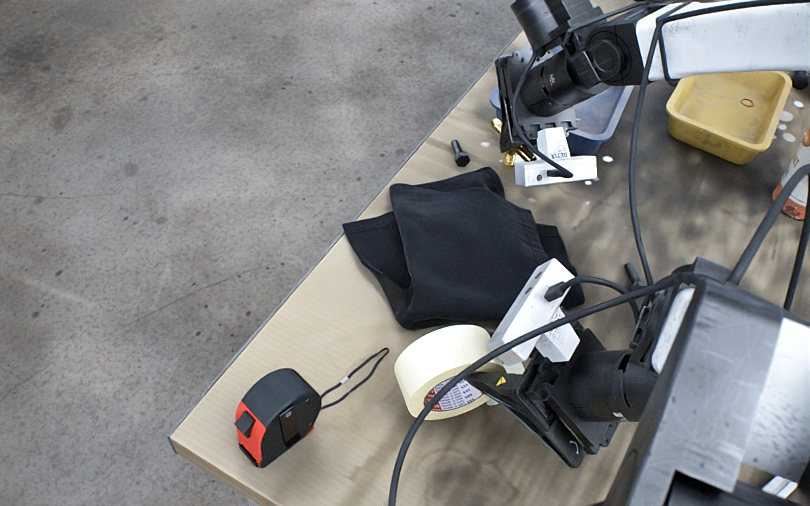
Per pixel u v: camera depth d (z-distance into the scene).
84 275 1.834
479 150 0.931
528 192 0.885
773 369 0.258
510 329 0.532
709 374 0.230
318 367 0.709
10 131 2.190
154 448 1.536
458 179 0.882
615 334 0.753
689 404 0.227
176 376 1.658
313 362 0.713
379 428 0.669
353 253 0.807
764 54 0.537
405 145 2.225
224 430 0.659
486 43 2.619
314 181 2.102
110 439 1.543
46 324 1.728
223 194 2.050
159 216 1.983
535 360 0.583
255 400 0.601
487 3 2.808
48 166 2.093
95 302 1.781
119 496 1.459
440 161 0.914
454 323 0.752
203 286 1.833
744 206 0.890
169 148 2.167
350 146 2.210
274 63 2.475
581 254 0.823
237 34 2.584
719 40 0.561
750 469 0.656
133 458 1.518
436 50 2.572
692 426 0.224
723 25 0.552
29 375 1.632
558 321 0.459
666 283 0.426
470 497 0.629
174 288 1.824
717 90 1.045
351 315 0.752
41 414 1.569
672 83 0.613
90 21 2.613
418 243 0.776
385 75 2.457
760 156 0.957
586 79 0.669
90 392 1.615
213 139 2.202
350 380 0.701
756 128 0.991
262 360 0.711
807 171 0.354
